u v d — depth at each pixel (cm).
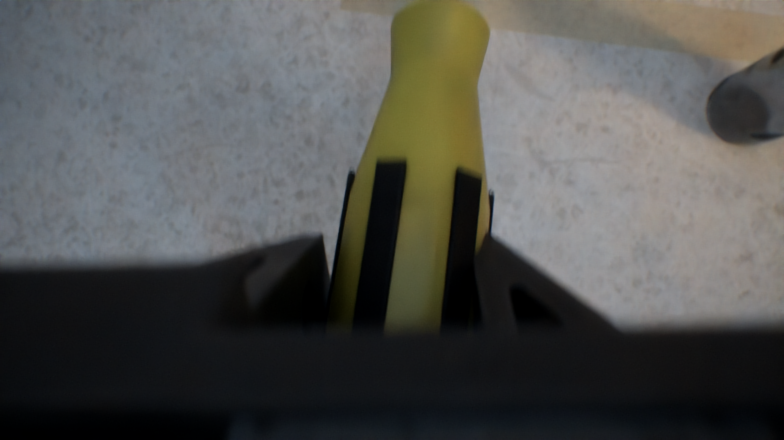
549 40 26.2
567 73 26.0
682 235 25.1
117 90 26.1
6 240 25.3
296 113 25.9
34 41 26.4
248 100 26.0
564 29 26.2
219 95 26.0
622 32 26.2
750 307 24.7
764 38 26.1
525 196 25.3
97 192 25.5
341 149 25.7
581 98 25.8
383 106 9.8
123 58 26.3
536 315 7.8
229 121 25.9
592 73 26.0
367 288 8.2
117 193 25.5
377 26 26.3
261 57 26.2
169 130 25.8
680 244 25.0
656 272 24.9
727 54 26.0
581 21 26.3
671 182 25.3
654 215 25.2
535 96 25.9
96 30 26.4
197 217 25.3
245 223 25.3
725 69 25.9
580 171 25.4
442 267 8.2
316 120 25.8
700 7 26.3
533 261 25.0
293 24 26.4
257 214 25.3
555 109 25.8
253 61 26.2
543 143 25.6
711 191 25.3
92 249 25.2
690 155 25.5
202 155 25.7
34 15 26.5
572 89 25.9
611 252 25.0
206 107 25.9
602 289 24.8
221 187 25.5
